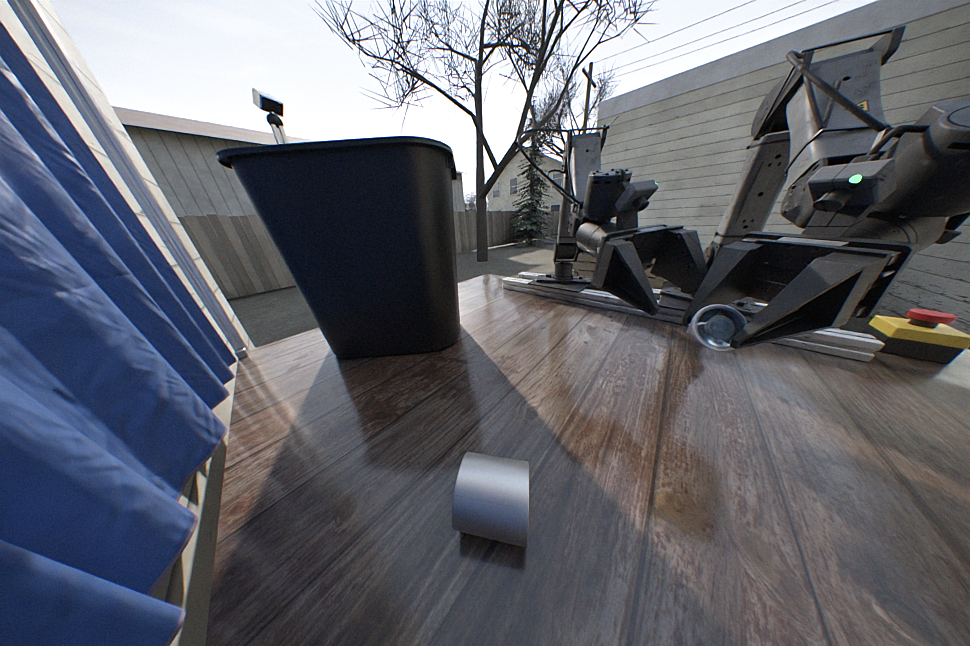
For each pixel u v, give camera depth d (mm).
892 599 135
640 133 3277
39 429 126
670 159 3156
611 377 357
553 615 141
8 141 192
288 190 299
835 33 2028
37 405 131
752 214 393
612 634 132
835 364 346
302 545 181
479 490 168
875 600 135
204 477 319
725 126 2700
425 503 207
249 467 248
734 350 401
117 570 144
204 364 337
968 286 1516
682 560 160
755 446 235
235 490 225
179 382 251
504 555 170
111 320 202
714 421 268
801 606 136
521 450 252
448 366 414
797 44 2180
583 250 378
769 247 207
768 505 186
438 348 457
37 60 395
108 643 113
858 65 246
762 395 299
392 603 150
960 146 141
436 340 446
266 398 356
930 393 280
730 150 2742
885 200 169
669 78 2874
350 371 416
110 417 186
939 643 119
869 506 179
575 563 163
